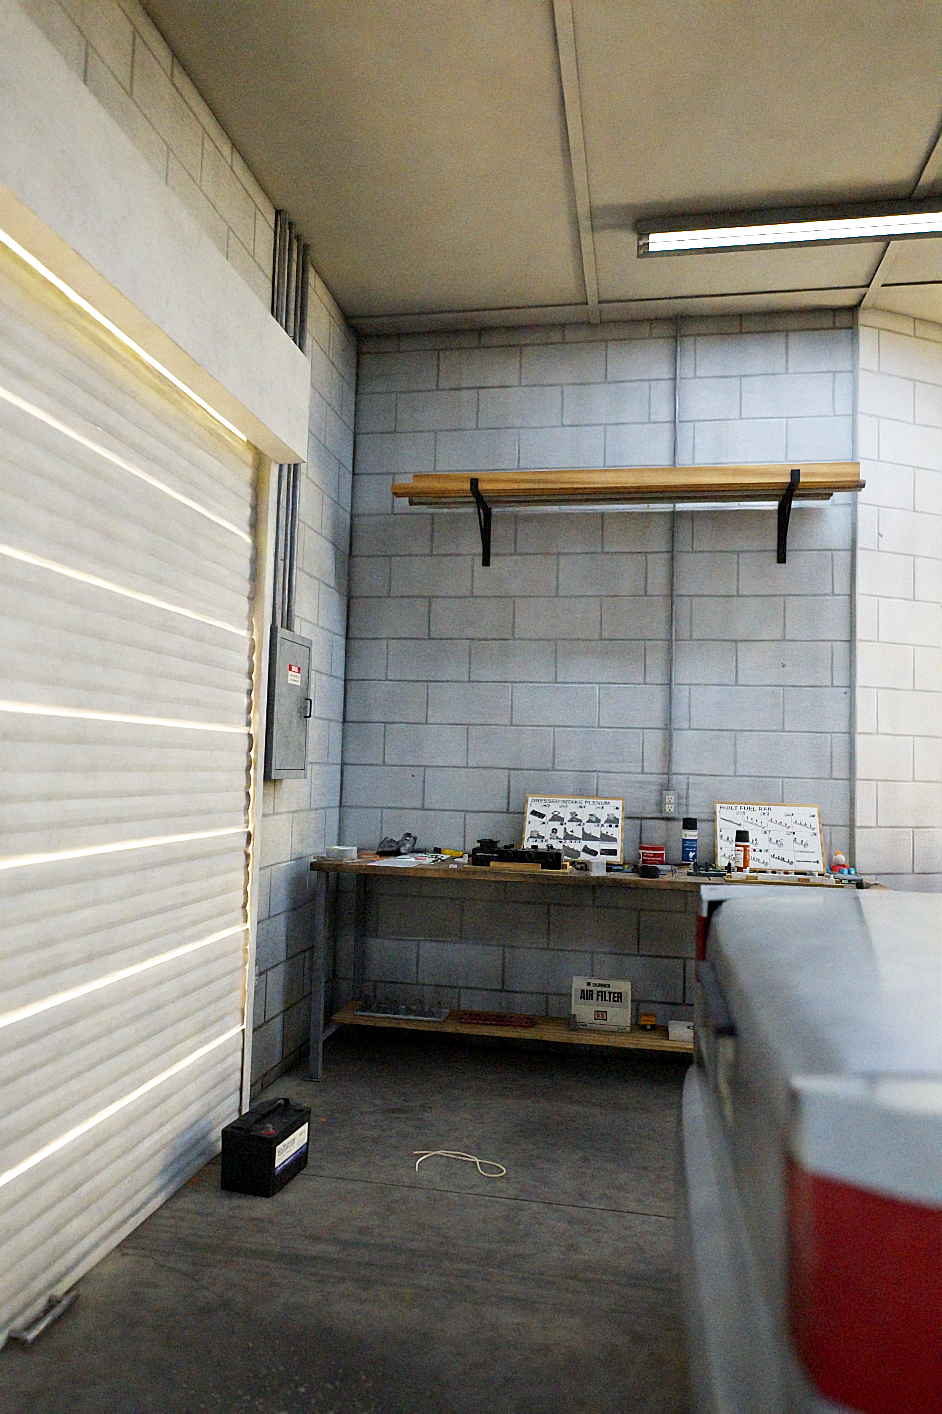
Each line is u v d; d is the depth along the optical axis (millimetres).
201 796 2917
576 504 4190
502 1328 2102
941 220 3311
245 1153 2721
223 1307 2149
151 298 2275
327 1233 2502
